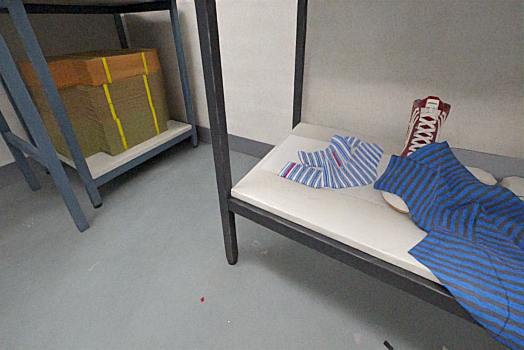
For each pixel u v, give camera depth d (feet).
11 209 2.993
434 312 1.801
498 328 1.082
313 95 2.986
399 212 1.594
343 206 1.662
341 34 2.549
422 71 2.293
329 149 2.355
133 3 3.654
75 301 1.961
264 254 2.297
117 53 3.280
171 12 3.359
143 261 2.272
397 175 1.596
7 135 2.848
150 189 3.264
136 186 3.335
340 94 2.800
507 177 1.732
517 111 2.043
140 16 4.144
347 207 1.652
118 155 3.209
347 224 1.516
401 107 2.509
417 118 1.773
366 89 2.626
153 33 4.132
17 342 1.717
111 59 2.915
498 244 1.318
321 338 1.678
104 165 2.990
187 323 1.790
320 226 1.512
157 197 3.108
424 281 1.237
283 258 2.251
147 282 2.085
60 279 2.137
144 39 4.322
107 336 1.732
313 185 1.862
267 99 3.382
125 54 3.134
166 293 1.995
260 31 3.039
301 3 2.444
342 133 2.713
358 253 1.397
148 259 2.290
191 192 3.177
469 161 1.922
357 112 2.774
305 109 3.120
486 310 1.097
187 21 3.621
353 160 2.159
